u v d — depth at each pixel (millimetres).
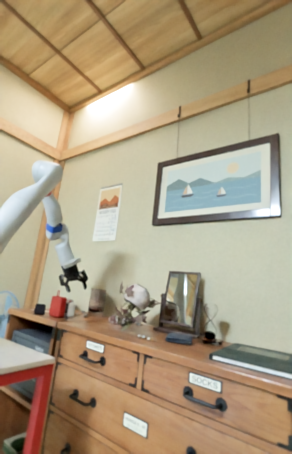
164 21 1521
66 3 1481
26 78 2038
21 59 1900
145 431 769
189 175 1414
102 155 1951
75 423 932
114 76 1961
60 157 2267
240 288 1119
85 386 949
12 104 1970
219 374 678
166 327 1210
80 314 1452
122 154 1815
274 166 1142
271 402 607
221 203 1259
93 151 2035
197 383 715
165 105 1682
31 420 731
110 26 1575
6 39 1751
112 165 1850
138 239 1532
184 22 1514
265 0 1359
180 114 1551
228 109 1386
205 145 1416
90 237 1795
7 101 1941
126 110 1915
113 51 1752
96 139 2010
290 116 1177
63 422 968
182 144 1514
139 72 1880
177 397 740
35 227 2065
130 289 1073
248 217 1154
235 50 1457
